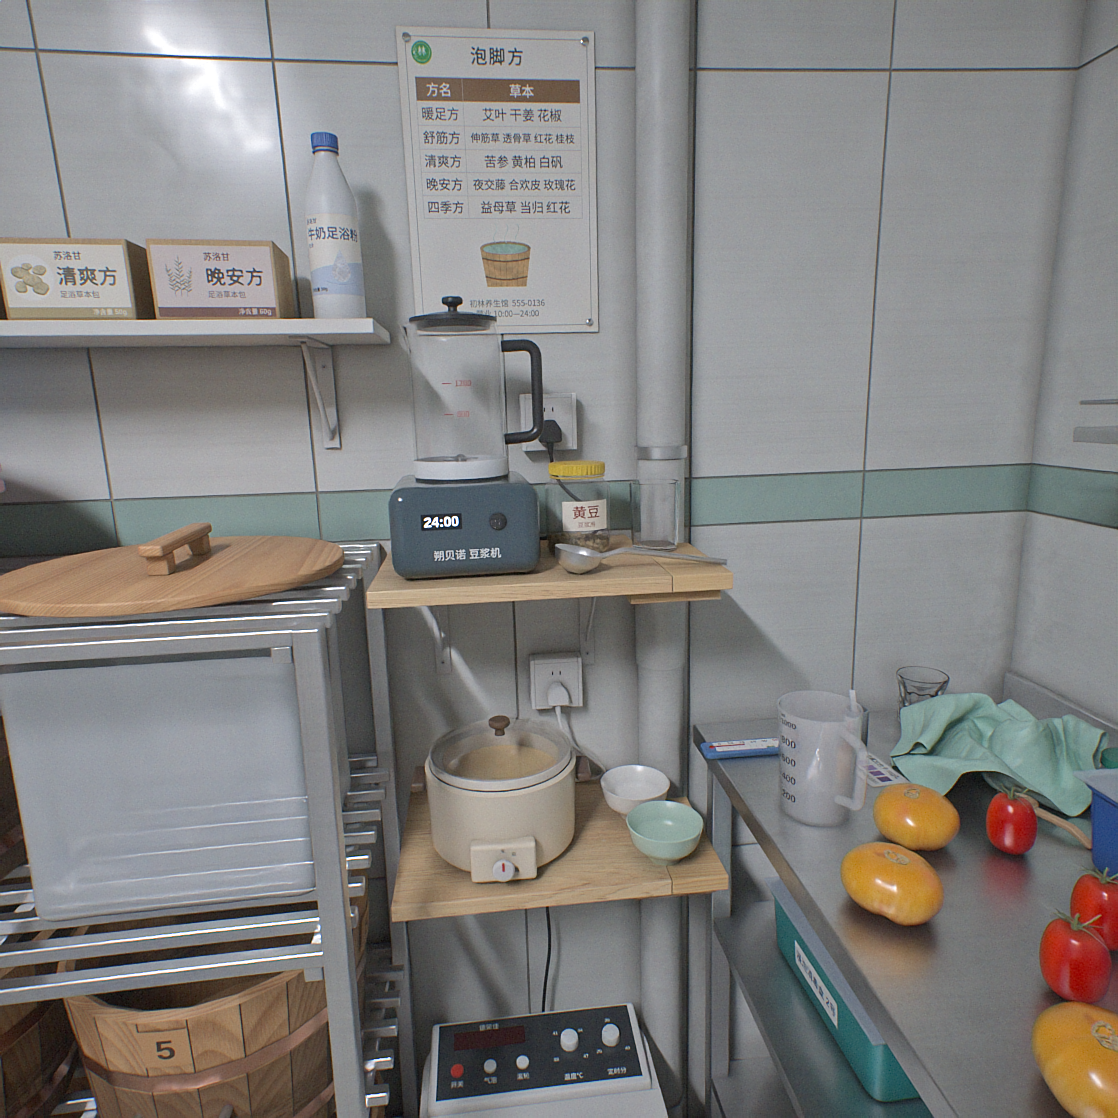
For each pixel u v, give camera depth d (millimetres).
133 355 1127
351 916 881
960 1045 679
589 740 1332
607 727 1331
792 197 1185
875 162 1189
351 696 1268
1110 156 1140
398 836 1293
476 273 1152
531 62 1103
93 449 1147
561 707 1314
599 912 1403
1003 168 1213
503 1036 1310
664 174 1085
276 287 987
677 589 966
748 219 1184
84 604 767
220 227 1105
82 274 956
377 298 1147
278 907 1234
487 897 1026
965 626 1368
